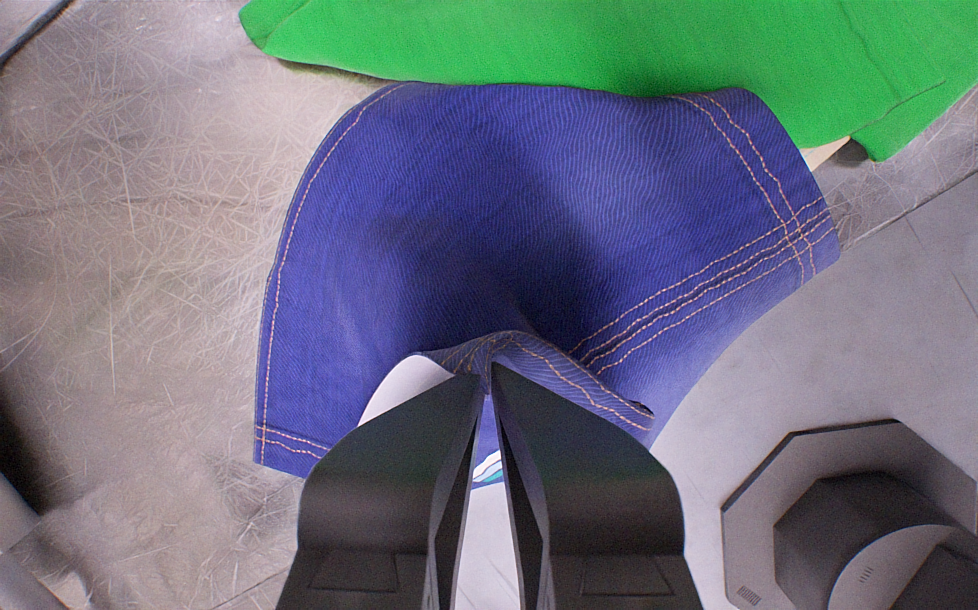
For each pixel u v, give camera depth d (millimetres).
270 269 235
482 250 215
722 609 412
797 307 372
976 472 375
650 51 187
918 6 185
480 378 129
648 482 70
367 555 69
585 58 189
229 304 240
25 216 244
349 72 219
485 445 211
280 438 244
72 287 247
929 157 200
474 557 427
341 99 221
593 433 87
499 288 206
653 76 188
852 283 365
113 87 230
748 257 201
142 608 271
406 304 199
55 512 268
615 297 216
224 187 232
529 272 220
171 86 227
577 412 98
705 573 409
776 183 189
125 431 256
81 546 270
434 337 193
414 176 215
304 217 226
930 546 306
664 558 67
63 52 230
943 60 183
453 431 90
